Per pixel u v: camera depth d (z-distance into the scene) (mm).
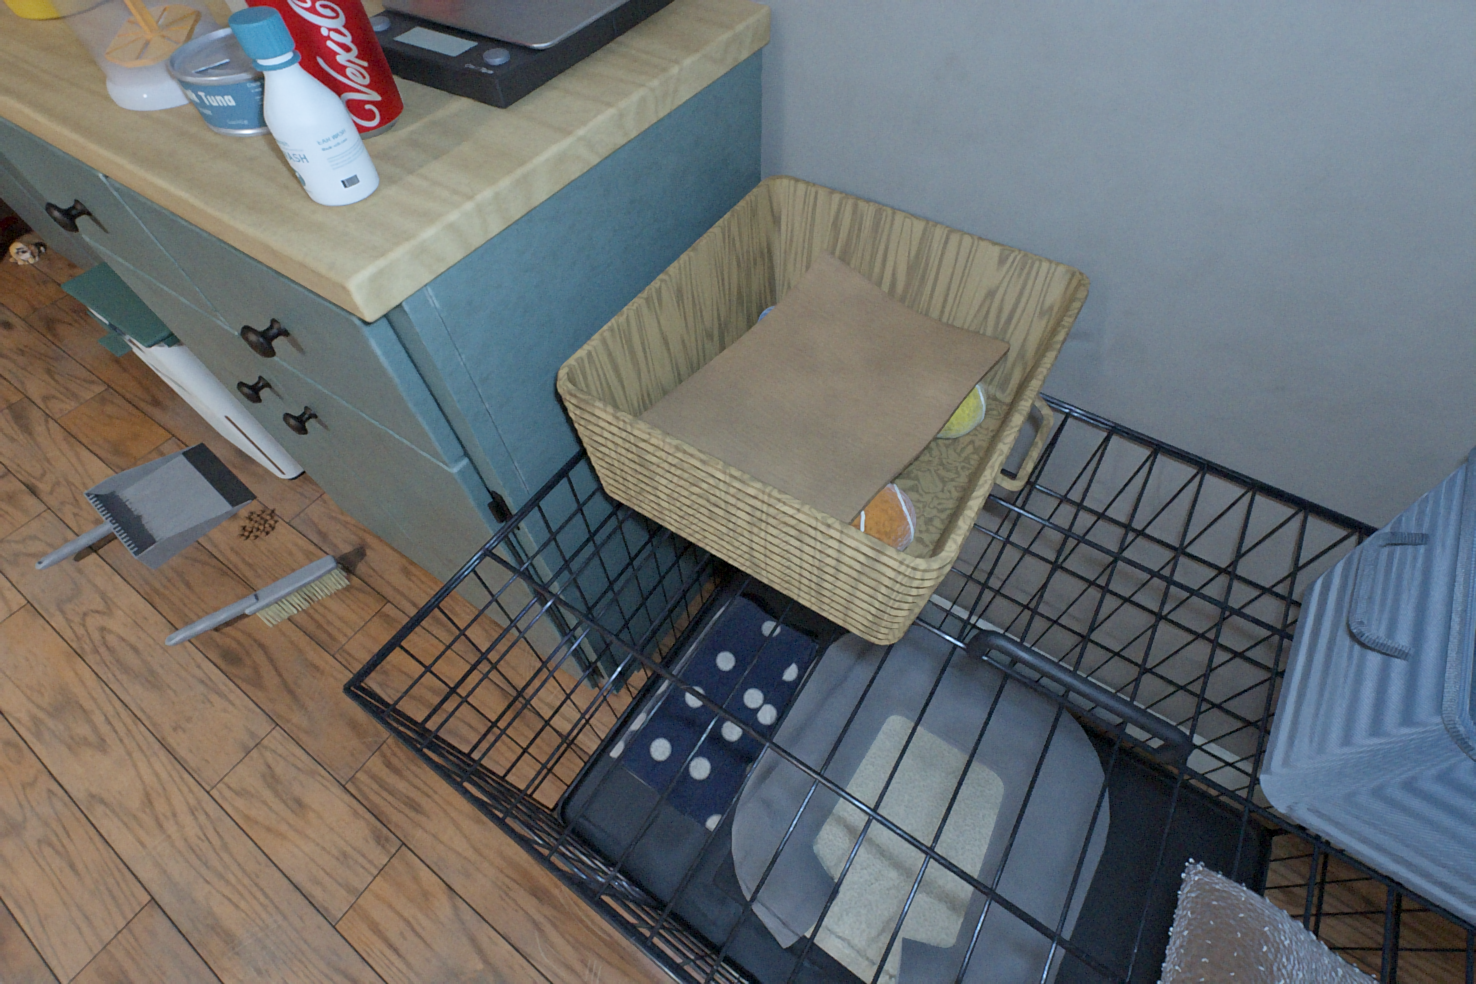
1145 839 970
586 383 505
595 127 458
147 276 705
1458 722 308
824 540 416
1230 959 358
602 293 559
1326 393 550
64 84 505
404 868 980
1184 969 363
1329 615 467
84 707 1129
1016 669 1124
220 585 1259
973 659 985
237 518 1347
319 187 387
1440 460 537
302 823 1018
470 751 710
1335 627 451
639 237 568
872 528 500
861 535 395
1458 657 326
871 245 617
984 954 793
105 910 957
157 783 1056
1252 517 673
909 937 838
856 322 631
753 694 1082
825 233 636
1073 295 535
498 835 1003
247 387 713
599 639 884
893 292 639
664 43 525
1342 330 512
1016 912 409
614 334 510
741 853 876
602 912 414
